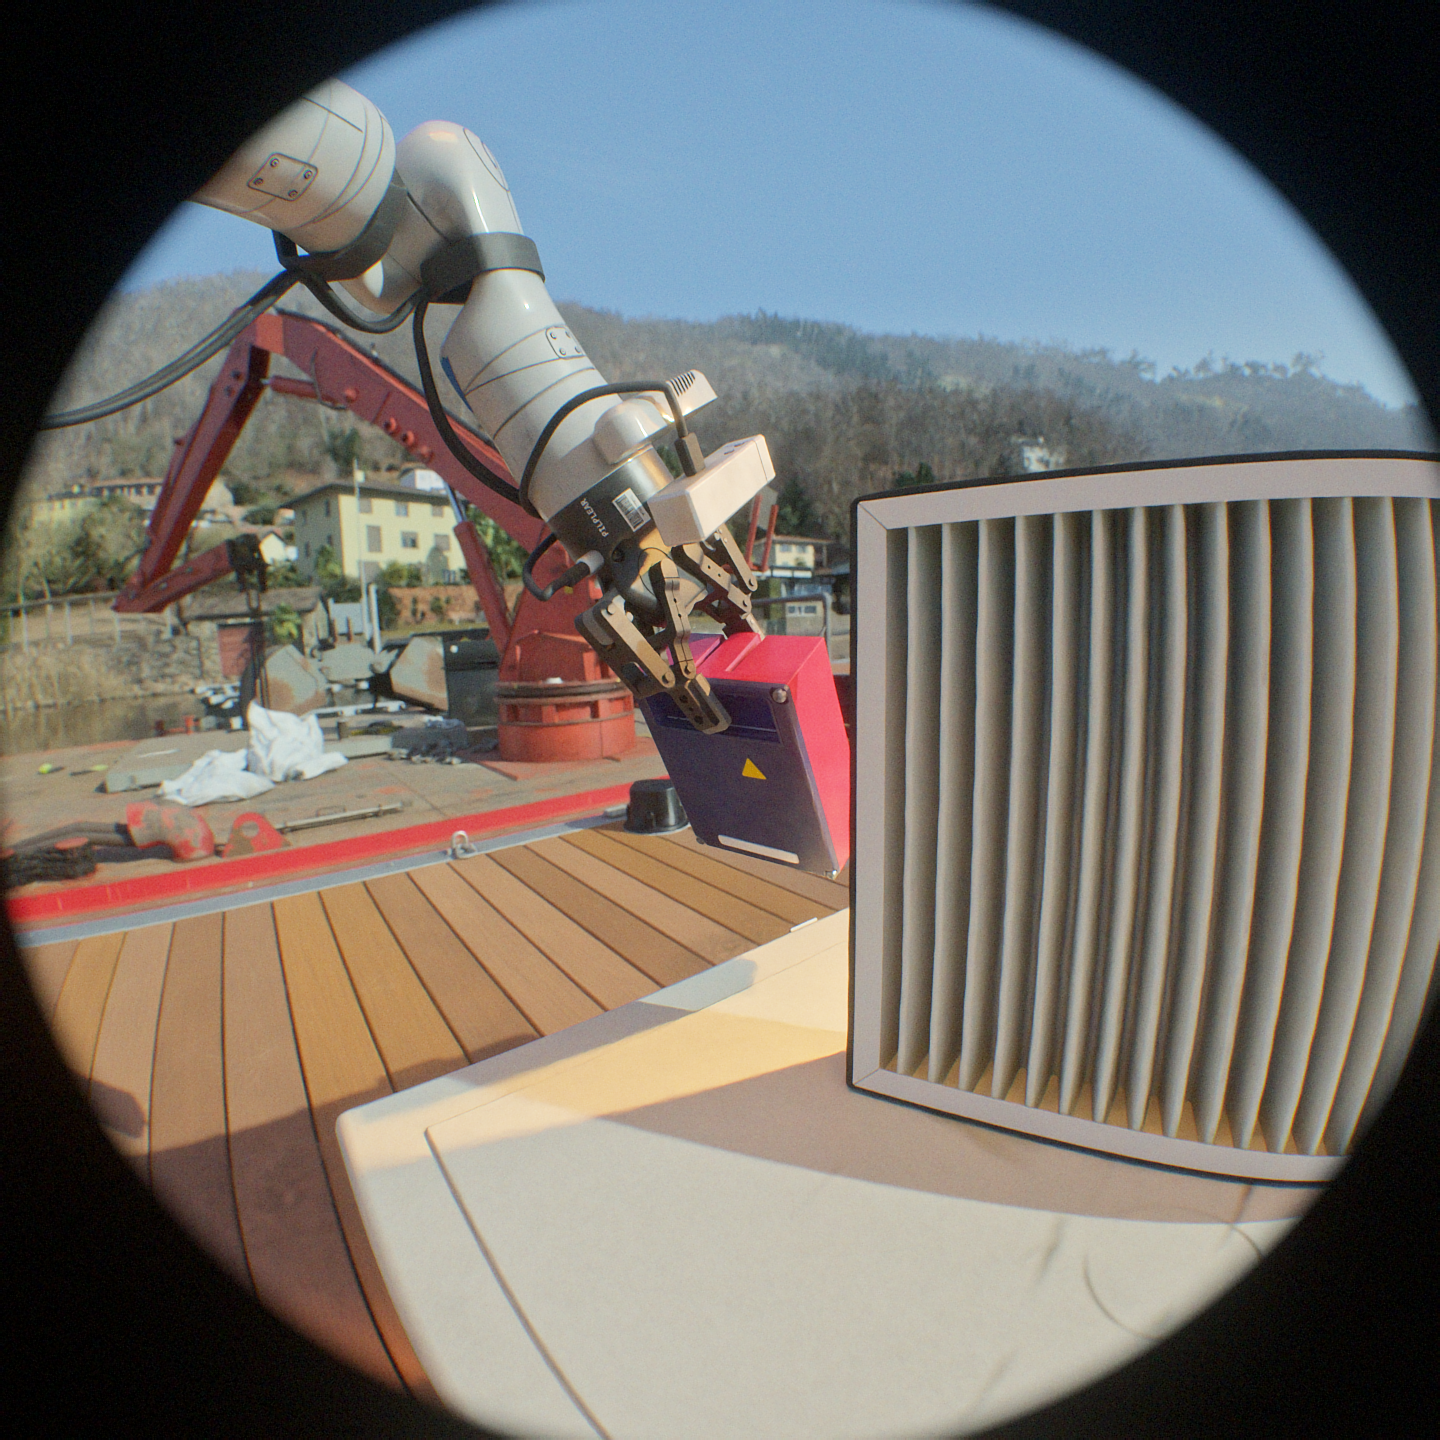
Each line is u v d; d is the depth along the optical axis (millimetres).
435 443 4391
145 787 3782
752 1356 191
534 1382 180
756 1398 175
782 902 1911
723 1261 230
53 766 4679
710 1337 198
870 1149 285
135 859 2394
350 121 209
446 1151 288
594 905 1943
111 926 1752
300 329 4656
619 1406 171
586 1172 277
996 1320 195
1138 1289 196
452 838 2460
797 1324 202
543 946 1691
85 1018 1242
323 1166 973
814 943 494
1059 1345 180
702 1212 254
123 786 3656
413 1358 613
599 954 1640
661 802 2615
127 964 1530
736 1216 252
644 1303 212
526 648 4296
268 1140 965
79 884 2084
